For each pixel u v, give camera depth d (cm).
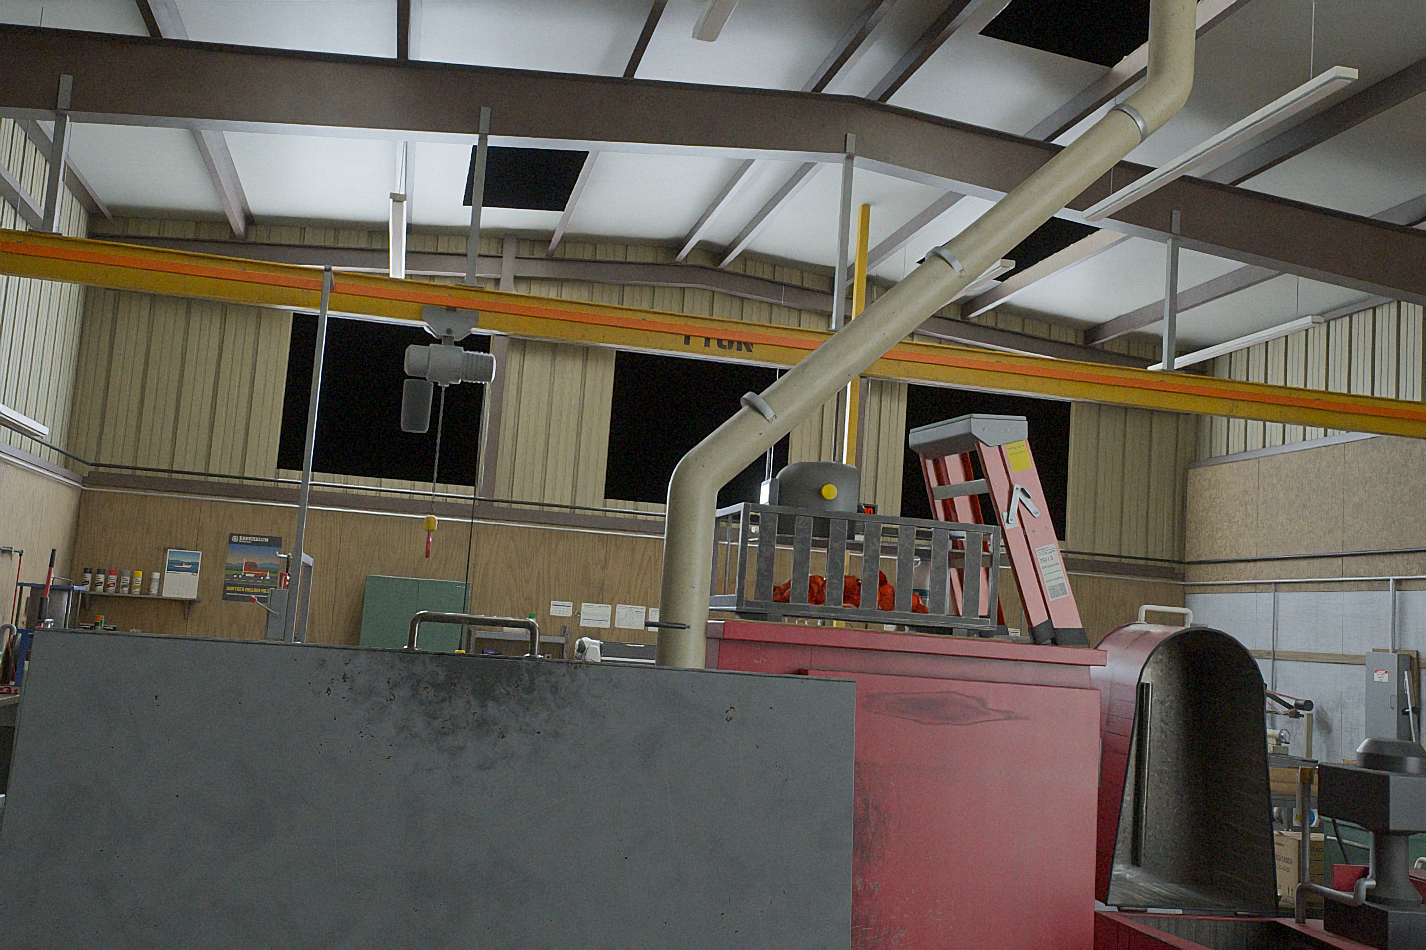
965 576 354.6
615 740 162.1
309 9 832.0
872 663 342.3
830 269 1389.5
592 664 163.4
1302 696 1247.7
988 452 358.5
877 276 1389.1
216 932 148.4
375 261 1302.3
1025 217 358.8
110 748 149.7
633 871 159.5
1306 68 836.3
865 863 330.5
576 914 157.1
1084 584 1420.7
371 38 873.7
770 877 163.0
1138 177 969.2
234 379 1273.8
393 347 1311.4
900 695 336.5
